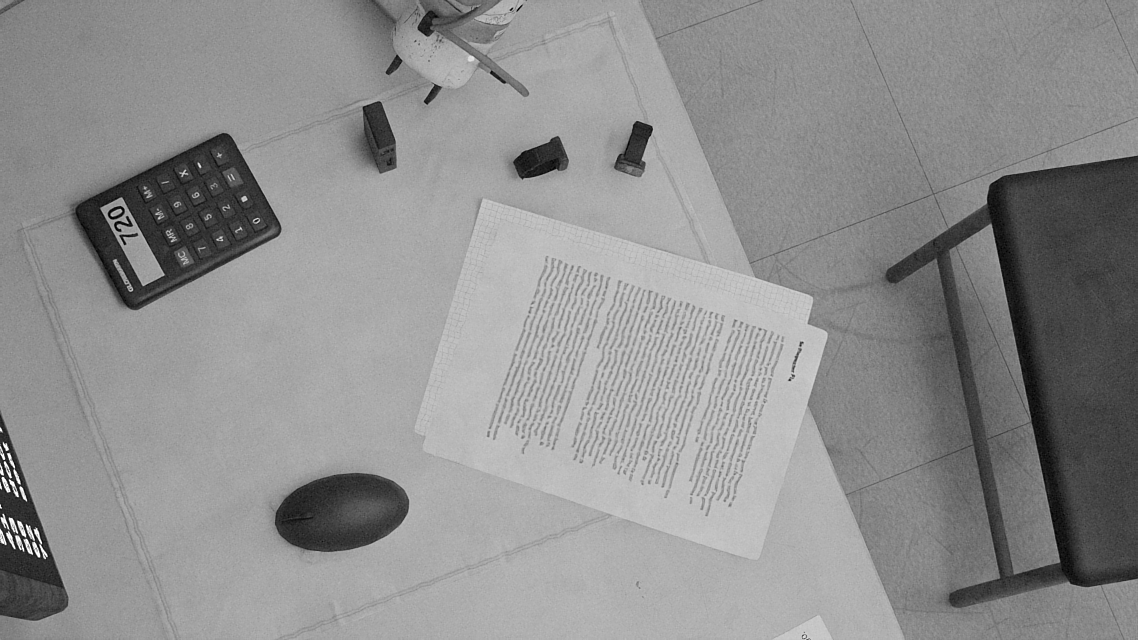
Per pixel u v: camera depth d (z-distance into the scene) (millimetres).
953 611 2529
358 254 1793
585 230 1806
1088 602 2543
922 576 2533
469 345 1786
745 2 2632
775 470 1789
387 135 1726
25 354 1759
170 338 1770
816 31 2633
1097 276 2099
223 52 1813
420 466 1768
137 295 1753
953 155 2620
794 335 1810
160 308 1773
